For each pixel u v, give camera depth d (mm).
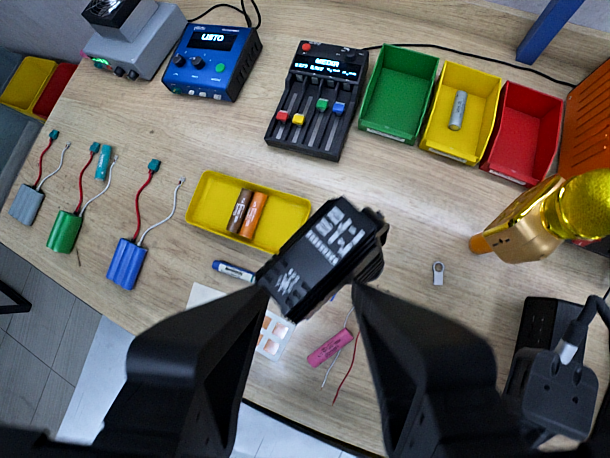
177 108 502
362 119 415
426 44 455
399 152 427
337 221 111
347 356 380
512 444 51
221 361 105
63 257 477
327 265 109
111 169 496
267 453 425
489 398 60
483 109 418
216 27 463
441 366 64
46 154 538
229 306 101
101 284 454
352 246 108
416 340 73
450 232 394
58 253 481
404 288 388
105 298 448
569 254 360
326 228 112
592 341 332
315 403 372
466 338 71
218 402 92
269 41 505
